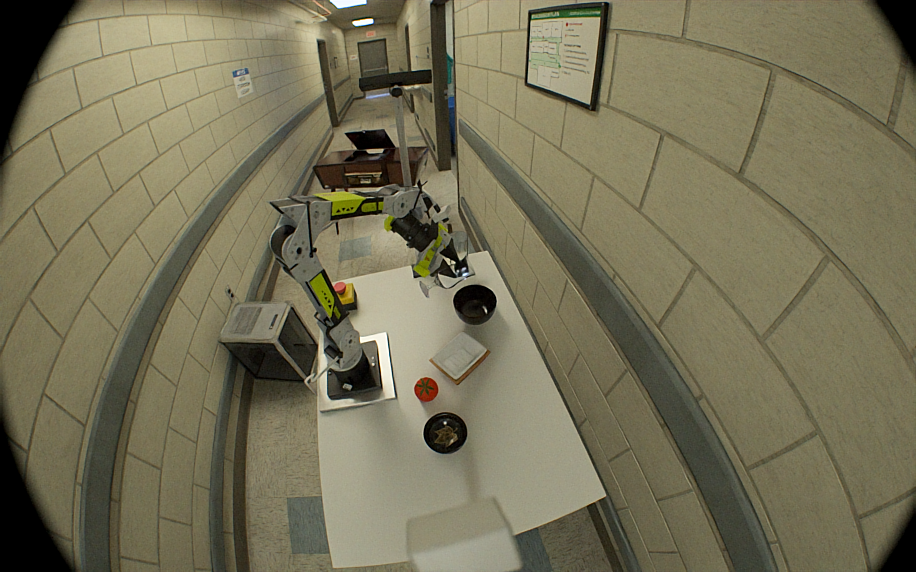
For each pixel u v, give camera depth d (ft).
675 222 1.742
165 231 3.035
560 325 3.936
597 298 2.788
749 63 0.807
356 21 18.575
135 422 1.812
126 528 0.919
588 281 2.895
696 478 1.592
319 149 13.310
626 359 2.592
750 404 1.253
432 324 2.745
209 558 1.909
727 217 1.313
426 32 8.767
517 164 4.195
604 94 2.033
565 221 3.266
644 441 2.386
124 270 2.106
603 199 2.495
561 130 2.842
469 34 4.627
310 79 11.838
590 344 3.233
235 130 5.264
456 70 6.138
